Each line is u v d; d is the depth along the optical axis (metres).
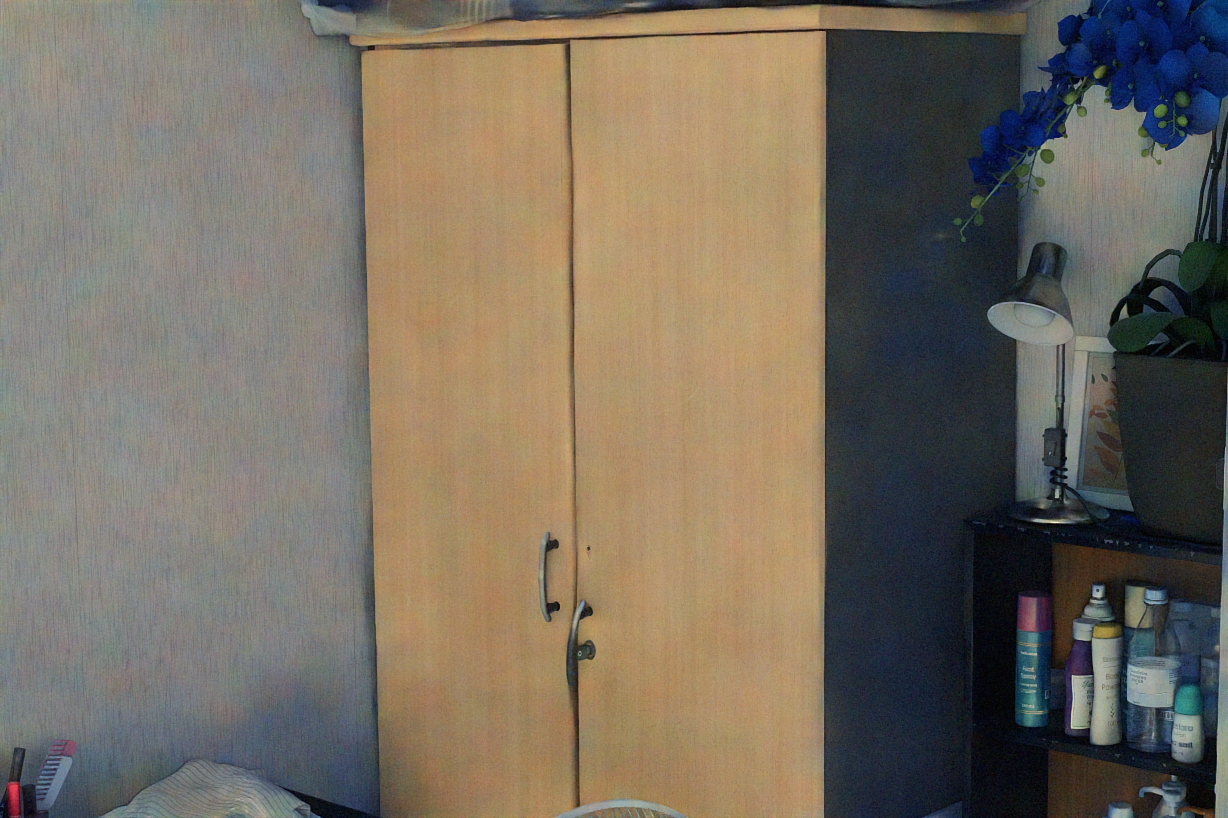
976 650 3.212
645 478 3.212
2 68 3.089
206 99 3.354
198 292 3.373
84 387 3.234
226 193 3.397
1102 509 3.172
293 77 3.476
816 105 2.938
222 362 3.419
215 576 3.444
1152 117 2.781
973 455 3.288
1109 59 2.893
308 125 3.506
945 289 3.195
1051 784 3.394
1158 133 2.782
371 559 3.685
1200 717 3.008
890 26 3.022
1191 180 3.152
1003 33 3.237
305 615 3.588
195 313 3.372
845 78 2.973
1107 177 3.241
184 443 3.378
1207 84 2.777
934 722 3.270
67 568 3.239
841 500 3.047
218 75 3.367
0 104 3.091
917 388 3.163
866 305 3.053
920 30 3.078
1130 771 3.299
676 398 3.156
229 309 3.420
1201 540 2.989
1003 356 3.327
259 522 3.500
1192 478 2.965
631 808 3.303
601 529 3.282
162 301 3.325
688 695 3.202
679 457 3.164
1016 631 3.200
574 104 3.226
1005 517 3.197
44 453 3.193
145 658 3.357
